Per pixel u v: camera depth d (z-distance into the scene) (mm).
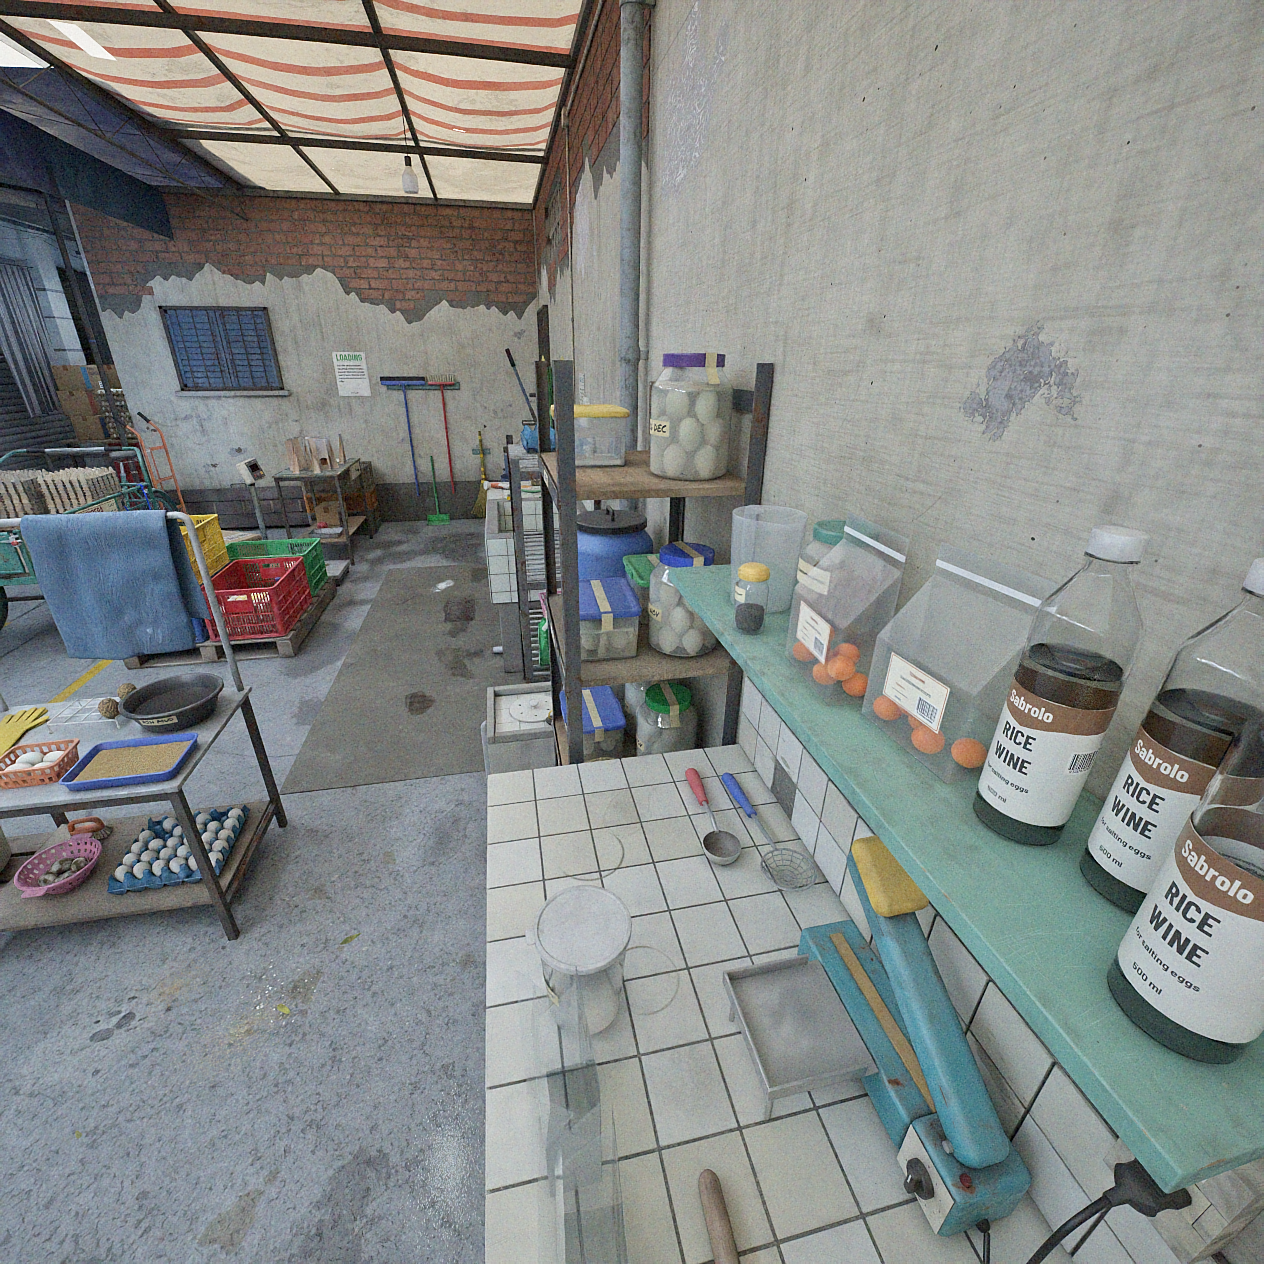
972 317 611
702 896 957
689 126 1370
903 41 669
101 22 2373
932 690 534
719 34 1162
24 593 4368
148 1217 1175
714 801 1167
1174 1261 458
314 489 5635
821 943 805
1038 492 552
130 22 2378
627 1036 754
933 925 733
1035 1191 594
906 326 710
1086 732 411
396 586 4562
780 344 1026
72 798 1463
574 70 2822
